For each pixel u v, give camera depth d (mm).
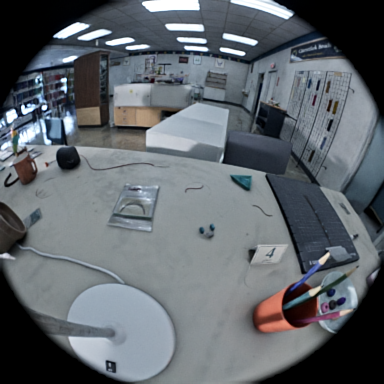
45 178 395
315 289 87
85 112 2748
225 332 169
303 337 136
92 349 101
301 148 2502
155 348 128
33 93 2141
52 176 408
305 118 2310
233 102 8346
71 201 341
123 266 244
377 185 1170
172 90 2336
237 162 743
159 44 5266
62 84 3228
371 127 826
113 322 142
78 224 293
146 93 2384
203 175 495
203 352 141
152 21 2508
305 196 453
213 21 2402
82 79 2241
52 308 137
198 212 372
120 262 249
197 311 198
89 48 3796
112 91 8497
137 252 272
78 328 64
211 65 7075
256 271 261
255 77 5625
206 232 329
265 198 440
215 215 370
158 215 351
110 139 2459
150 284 227
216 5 1539
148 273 243
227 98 8251
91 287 197
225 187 460
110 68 7397
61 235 259
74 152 433
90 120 2873
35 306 122
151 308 179
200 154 683
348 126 1217
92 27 2069
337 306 162
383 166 974
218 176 501
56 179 399
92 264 232
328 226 346
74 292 179
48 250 221
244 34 2901
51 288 165
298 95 2266
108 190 394
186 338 160
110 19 1908
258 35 2667
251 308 202
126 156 544
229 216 371
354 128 1107
